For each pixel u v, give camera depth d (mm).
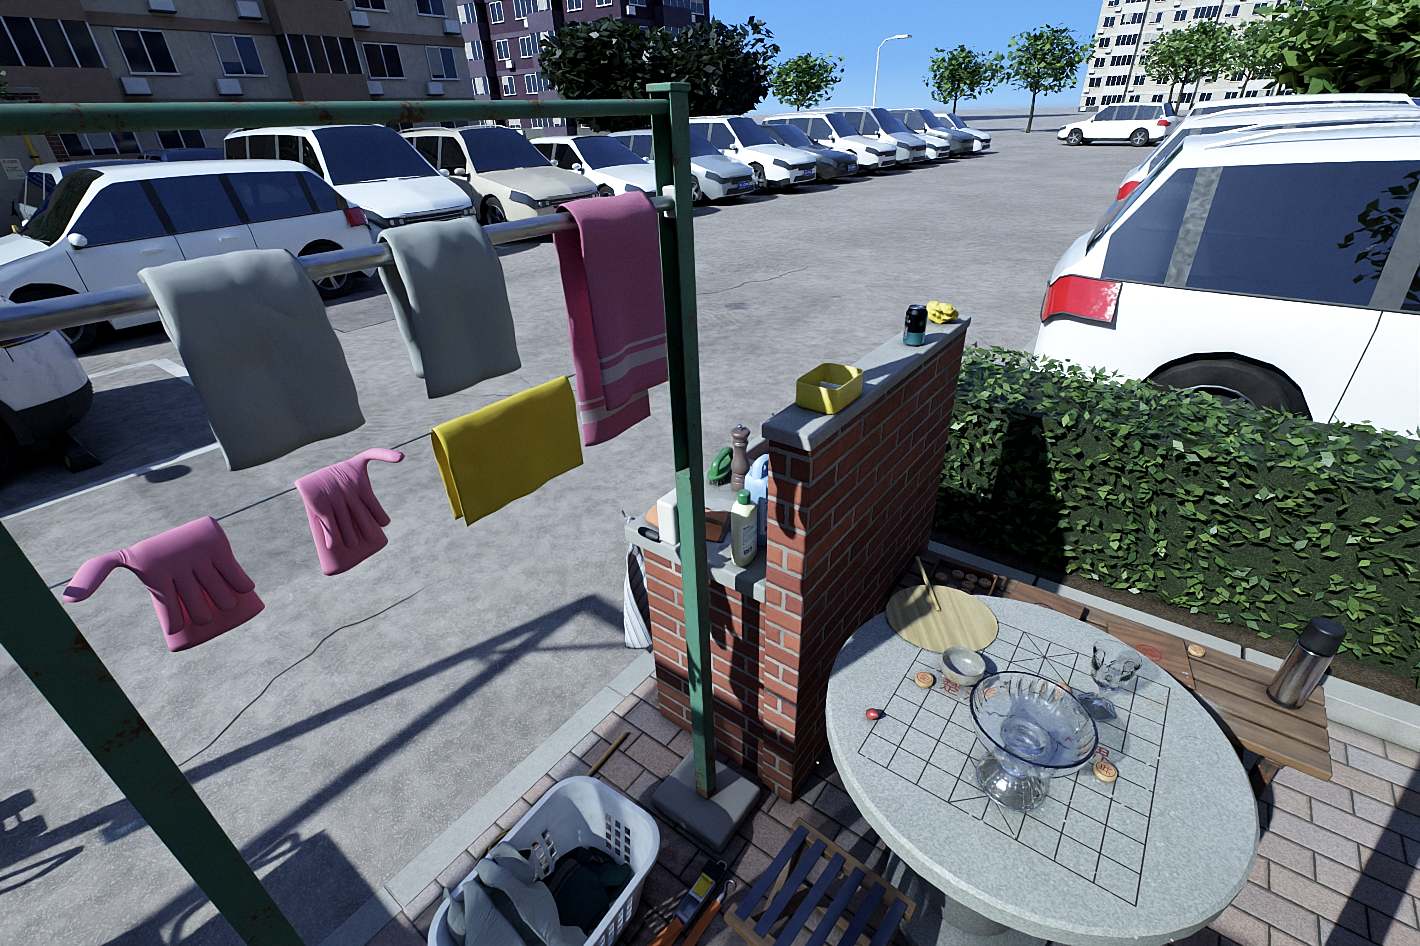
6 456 3695
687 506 1365
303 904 1713
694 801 1881
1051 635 1518
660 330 1092
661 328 1092
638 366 1085
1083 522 2562
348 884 1754
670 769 2035
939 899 1540
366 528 1065
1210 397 2603
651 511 1827
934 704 1352
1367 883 1688
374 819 1916
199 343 580
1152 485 2358
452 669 2430
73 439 4110
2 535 522
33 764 2114
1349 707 2074
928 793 1178
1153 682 1388
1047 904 1010
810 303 6860
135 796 655
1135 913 995
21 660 554
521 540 3159
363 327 6509
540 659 2463
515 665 2439
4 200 9766
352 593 2838
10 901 1739
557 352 5661
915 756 1246
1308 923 1610
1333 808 1867
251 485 3715
